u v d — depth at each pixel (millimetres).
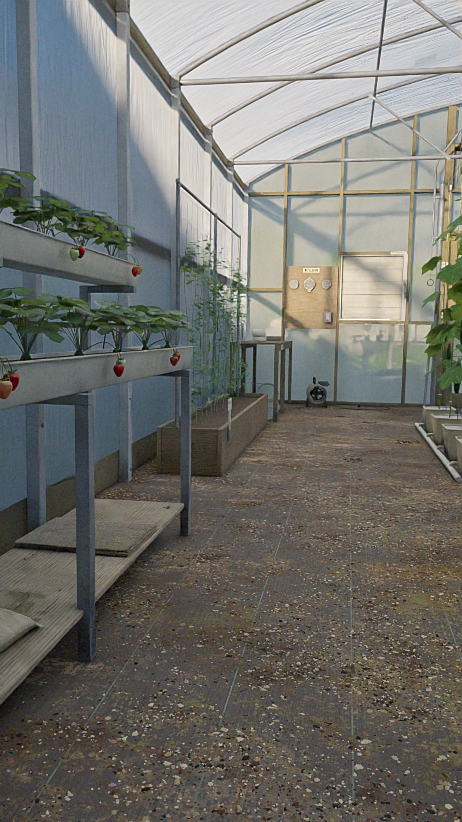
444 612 2281
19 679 1523
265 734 1578
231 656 1951
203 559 2771
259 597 2384
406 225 8454
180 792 1378
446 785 1413
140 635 2077
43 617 1838
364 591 2454
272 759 1487
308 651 1988
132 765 1461
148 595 2389
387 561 2779
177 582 2515
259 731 1590
